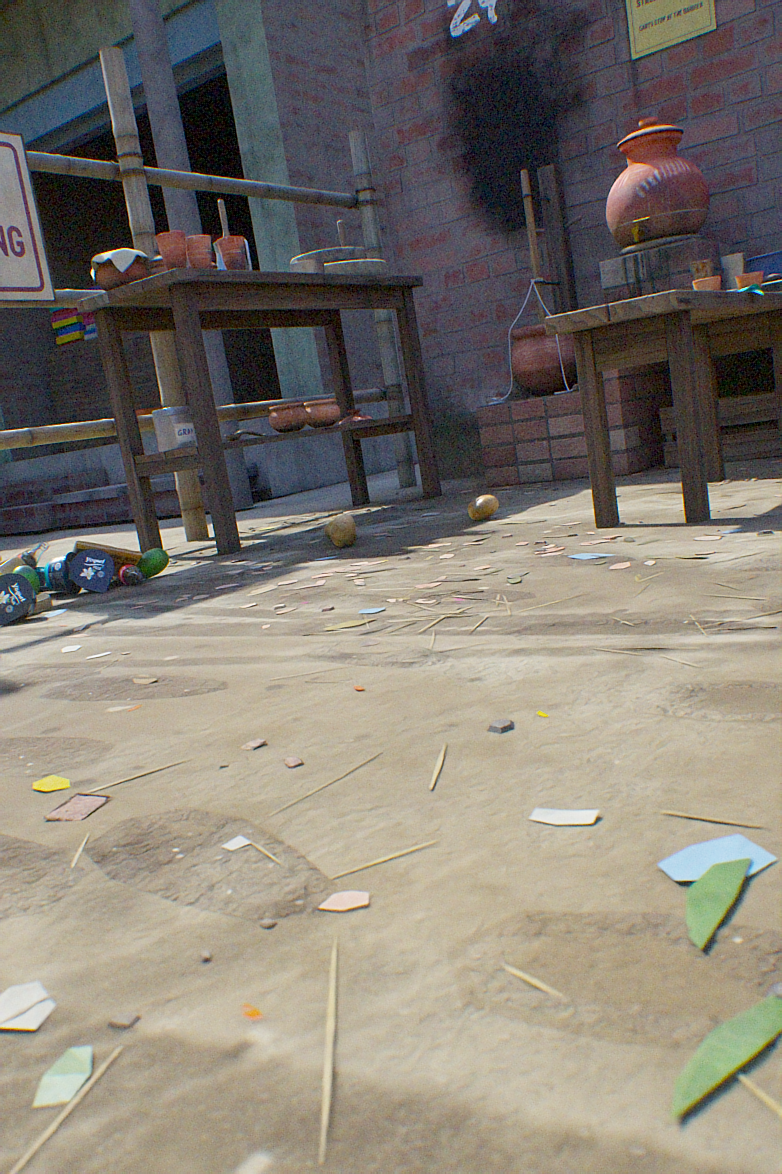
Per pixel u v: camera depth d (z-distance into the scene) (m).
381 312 4.243
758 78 3.274
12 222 2.874
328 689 1.166
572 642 1.202
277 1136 0.431
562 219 3.649
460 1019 0.496
